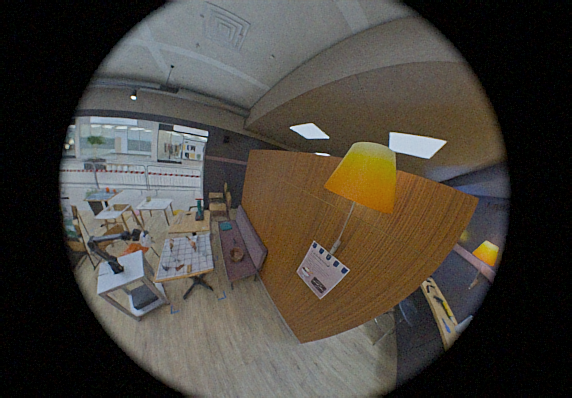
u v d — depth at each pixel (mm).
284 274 936
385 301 287
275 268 1072
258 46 605
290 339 717
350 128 1176
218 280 1222
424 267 208
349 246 489
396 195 334
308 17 278
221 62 806
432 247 201
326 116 1108
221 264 1497
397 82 320
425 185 243
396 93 394
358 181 253
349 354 506
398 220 322
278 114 1406
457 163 471
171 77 891
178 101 1421
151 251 1057
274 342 664
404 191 308
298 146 3452
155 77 757
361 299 379
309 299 659
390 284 295
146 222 1457
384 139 1036
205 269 805
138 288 465
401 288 254
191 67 798
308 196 740
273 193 1122
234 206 3434
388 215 356
